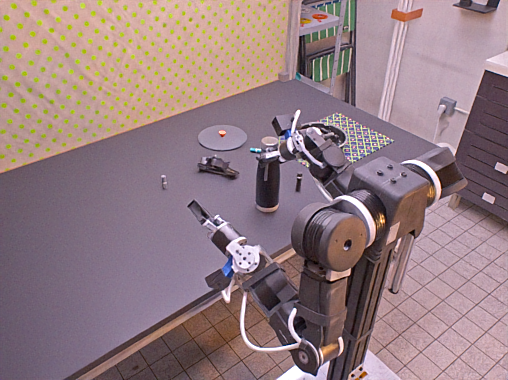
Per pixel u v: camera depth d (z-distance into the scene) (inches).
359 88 135.45
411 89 121.63
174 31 69.00
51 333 42.91
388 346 78.34
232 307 84.11
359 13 126.08
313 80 123.28
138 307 45.27
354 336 42.80
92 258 50.39
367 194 32.93
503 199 94.06
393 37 114.20
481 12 96.76
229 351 77.02
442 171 36.34
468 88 109.41
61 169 63.56
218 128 72.44
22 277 48.19
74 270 49.00
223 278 37.51
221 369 74.45
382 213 32.30
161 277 48.34
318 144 45.01
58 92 62.35
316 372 32.80
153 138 70.41
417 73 118.55
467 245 98.00
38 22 56.81
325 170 45.38
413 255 95.36
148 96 71.49
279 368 74.74
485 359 76.98
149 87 70.84
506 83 85.43
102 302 45.71
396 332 80.56
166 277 48.35
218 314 82.85
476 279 90.57
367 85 132.70
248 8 75.64
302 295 33.01
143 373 73.79
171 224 54.92
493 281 90.28
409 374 74.46
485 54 103.65
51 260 50.10
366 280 38.38
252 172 63.67
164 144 69.10
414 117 124.01
